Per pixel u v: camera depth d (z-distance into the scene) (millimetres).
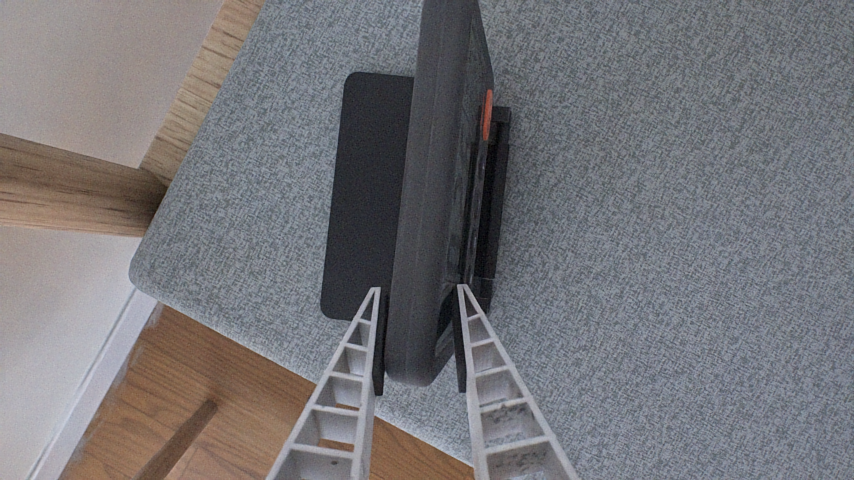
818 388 178
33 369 493
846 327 177
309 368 182
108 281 534
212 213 182
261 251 181
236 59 184
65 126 371
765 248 178
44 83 336
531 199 179
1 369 449
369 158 178
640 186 179
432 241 104
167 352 647
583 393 179
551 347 179
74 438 632
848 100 177
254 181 181
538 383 179
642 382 179
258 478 645
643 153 179
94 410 642
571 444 179
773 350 178
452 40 103
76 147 392
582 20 179
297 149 181
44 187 148
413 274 104
